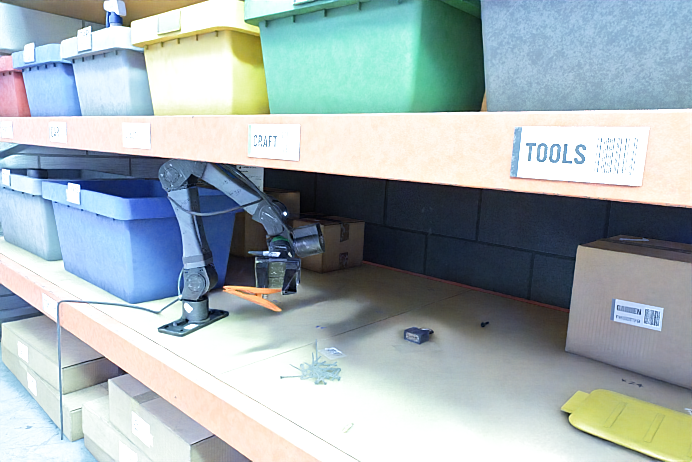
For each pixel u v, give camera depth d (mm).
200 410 986
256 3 891
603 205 1673
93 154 2709
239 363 1084
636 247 1212
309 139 726
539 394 1011
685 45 512
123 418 1453
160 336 1212
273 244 1220
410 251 2206
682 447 828
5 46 2367
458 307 1557
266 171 2816
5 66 1855
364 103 802
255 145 806
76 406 1737
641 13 532
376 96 784
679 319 1073
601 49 563
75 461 1623
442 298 1645
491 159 543
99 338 1289
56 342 2008
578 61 581
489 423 892
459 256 2046
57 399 1787
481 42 850
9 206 2060
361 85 799
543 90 614
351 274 1900
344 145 682
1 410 1900
